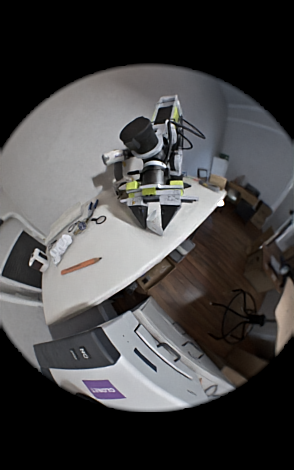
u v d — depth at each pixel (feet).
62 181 0.854
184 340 0.702
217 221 3.944
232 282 2.007
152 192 0.491
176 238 0.659
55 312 0.265
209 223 3.893
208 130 1.347
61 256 0.641
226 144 2.295
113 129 0.707
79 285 0.466
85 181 1.217
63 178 0.833
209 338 1.030
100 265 0.571
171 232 0.700
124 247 0.653
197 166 2.947
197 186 1.348
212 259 2.751
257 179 2.021
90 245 0.697
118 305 2.134
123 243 0.677
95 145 0.803
